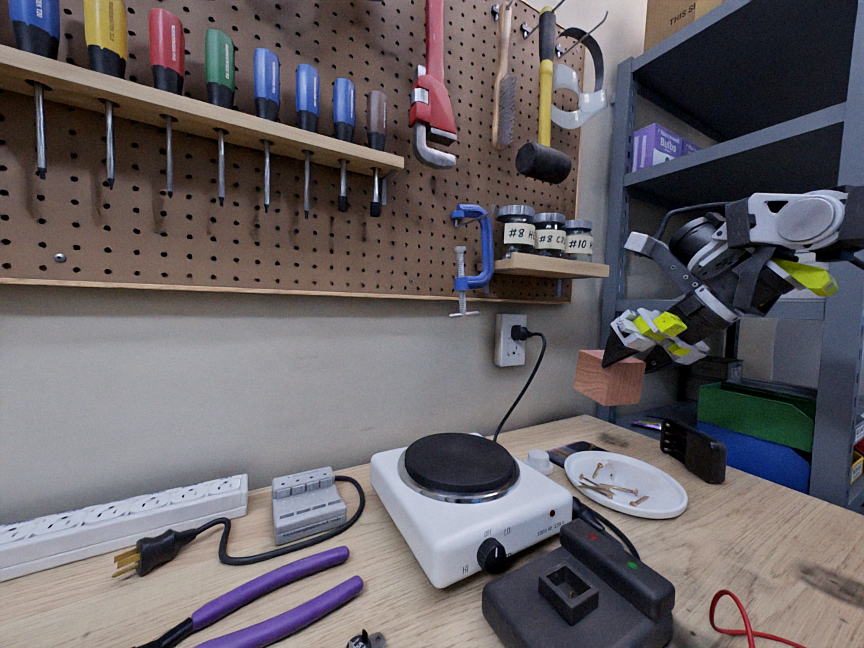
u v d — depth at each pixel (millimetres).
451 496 369
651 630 268
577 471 551
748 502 497
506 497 381
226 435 476
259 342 490
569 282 790
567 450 643
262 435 500
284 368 509
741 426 644
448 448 467
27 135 349
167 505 391
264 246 463
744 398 640
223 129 405
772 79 869
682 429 622
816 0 651
